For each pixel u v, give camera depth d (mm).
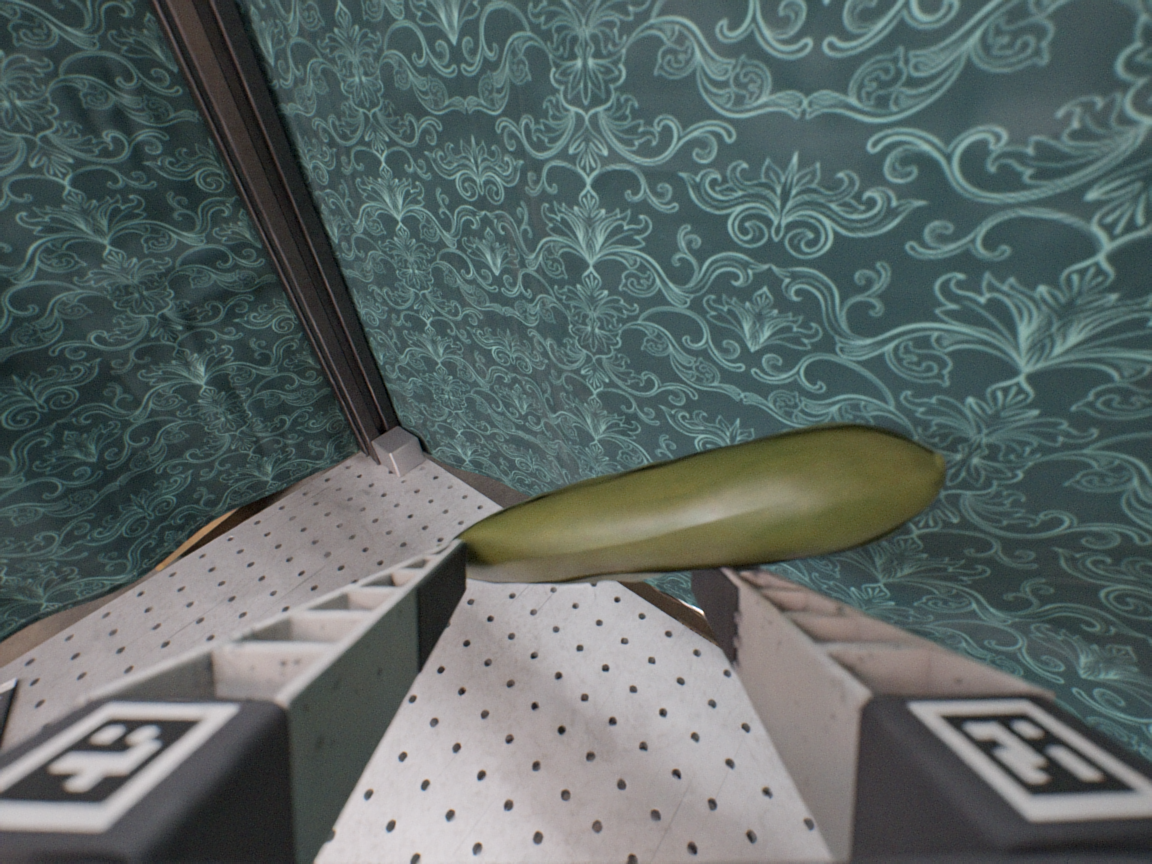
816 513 102
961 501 180
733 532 112
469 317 355
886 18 128
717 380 237
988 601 210
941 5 118
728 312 213
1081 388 141
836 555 231
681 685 331
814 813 75
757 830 256
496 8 200
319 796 69
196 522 444
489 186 269
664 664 332
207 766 50
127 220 321
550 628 357
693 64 168
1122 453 150
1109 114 106
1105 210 115
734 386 232
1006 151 121
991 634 223
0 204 280
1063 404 145
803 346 195
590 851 252
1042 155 116
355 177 329
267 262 398
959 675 75
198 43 283
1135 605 179
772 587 119
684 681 324
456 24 223
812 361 194
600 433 312
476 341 368
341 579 399
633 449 303
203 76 290
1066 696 218
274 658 76
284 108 331
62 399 336
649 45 172
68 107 281
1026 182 121
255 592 391
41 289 309
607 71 184
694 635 348
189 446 415
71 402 341
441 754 292
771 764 281
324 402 483
